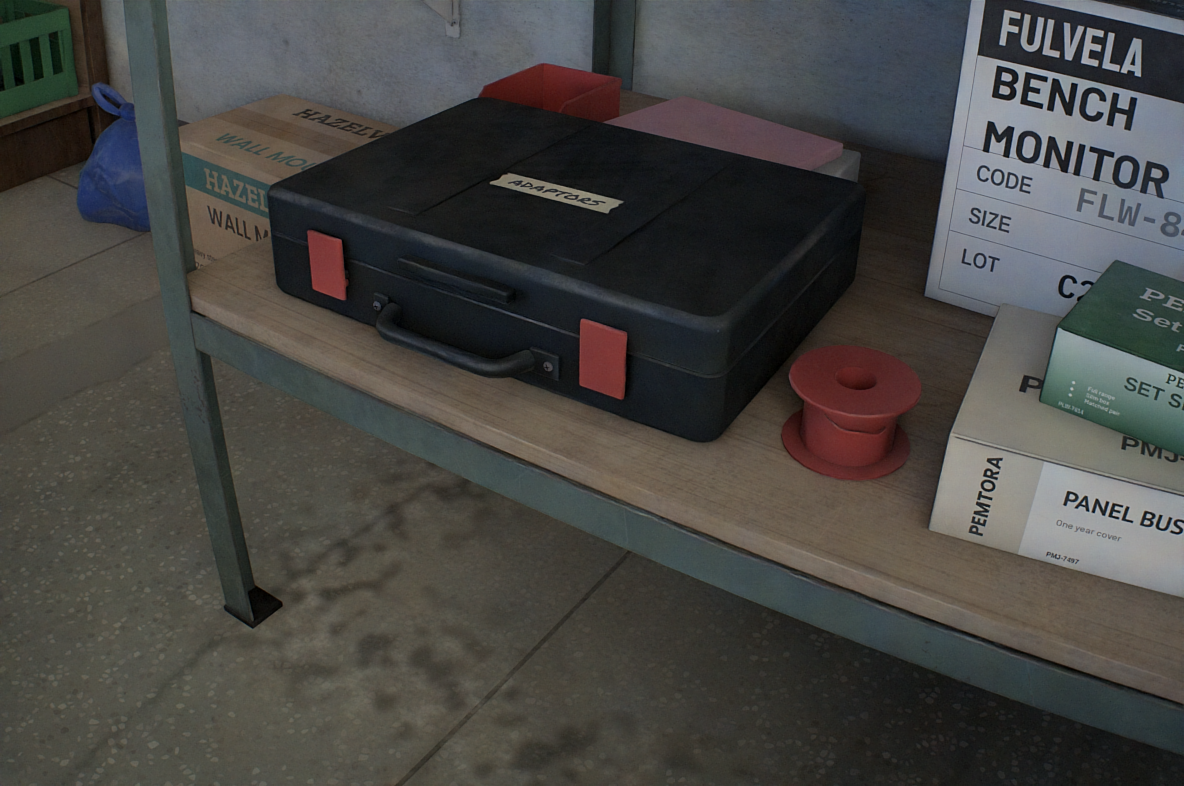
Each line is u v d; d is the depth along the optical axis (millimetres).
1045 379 529
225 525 785
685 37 1126
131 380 1134
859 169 984
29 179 1605
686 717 786
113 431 1046
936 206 917
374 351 654
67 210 1518
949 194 728
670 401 585
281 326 672
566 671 821
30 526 898
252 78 1487
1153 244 663
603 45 1139
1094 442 503
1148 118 639
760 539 525
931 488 564
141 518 931
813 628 880
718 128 919
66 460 993
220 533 795
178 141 693
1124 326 517
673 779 731
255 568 892
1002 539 516
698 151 781
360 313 676
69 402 1083
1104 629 468
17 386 1097
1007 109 686
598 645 849
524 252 618
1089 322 519
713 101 1136
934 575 502
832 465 576
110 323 1238
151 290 1320
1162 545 481
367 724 752
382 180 700
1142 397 498
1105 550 495
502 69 1258
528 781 720
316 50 1402
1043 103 672
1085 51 646
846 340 703
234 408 1106
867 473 571
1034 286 717
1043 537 506
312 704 763
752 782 731
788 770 743
